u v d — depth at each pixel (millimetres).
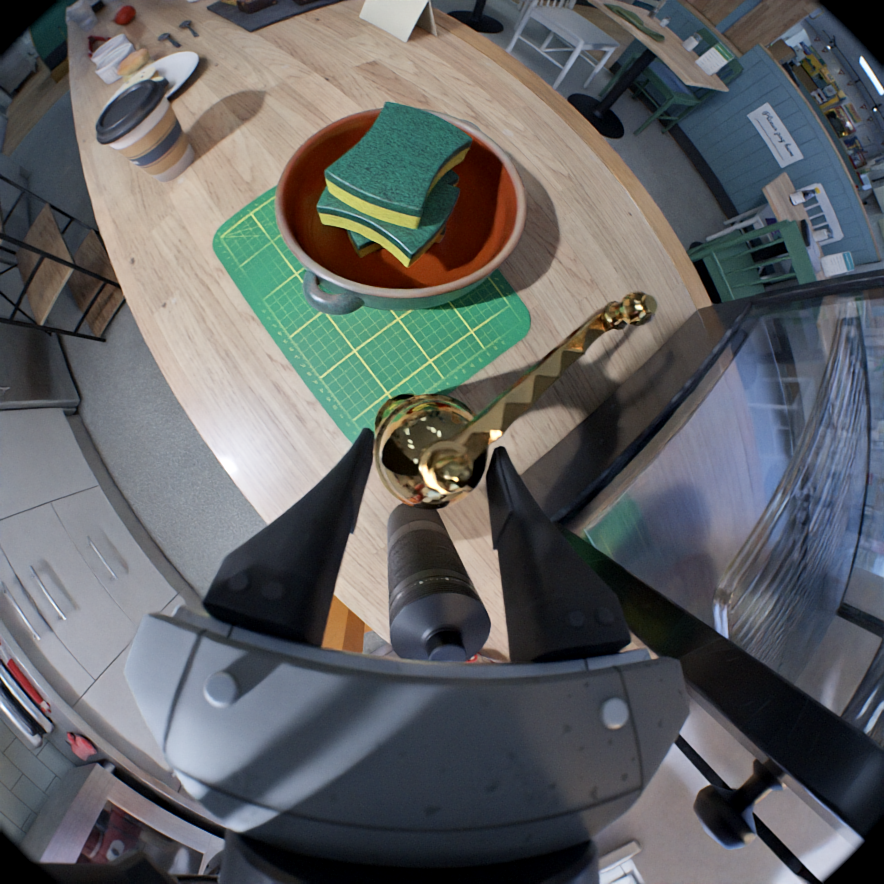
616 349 318
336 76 220
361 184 148
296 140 232
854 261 616
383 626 313
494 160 202
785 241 510
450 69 239
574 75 1075
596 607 58
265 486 277
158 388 1009
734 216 1314
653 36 396
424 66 234
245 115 211
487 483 117
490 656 340
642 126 1092
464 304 284
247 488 274
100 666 450
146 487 1041
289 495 282
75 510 681
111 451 986
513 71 250
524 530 79
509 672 52
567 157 281
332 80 220
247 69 190
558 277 298
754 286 916
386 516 299
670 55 431
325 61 210
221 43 160
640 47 753
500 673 52
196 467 1079
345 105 232
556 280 298
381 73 228
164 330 239
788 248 514
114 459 993
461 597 143
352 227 194
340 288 198
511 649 67
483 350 292
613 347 317
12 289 504
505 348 295
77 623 465
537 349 303
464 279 202
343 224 192
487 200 241
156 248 222
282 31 179
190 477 1078
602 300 309
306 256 184
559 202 287
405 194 155
